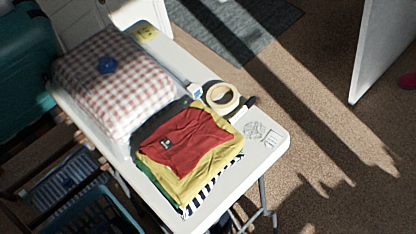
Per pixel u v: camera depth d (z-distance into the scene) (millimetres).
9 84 1034
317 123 2012
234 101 1054
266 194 1804
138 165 947
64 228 1727
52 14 1633
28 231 1622
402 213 1750
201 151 896
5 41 950
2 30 948
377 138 1961
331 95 2108
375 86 2139
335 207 1768
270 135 1023
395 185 1823
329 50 2287
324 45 2309
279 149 1009
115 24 1936
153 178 929
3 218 1755
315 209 1763
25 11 975
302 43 2319
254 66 2225
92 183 1810
